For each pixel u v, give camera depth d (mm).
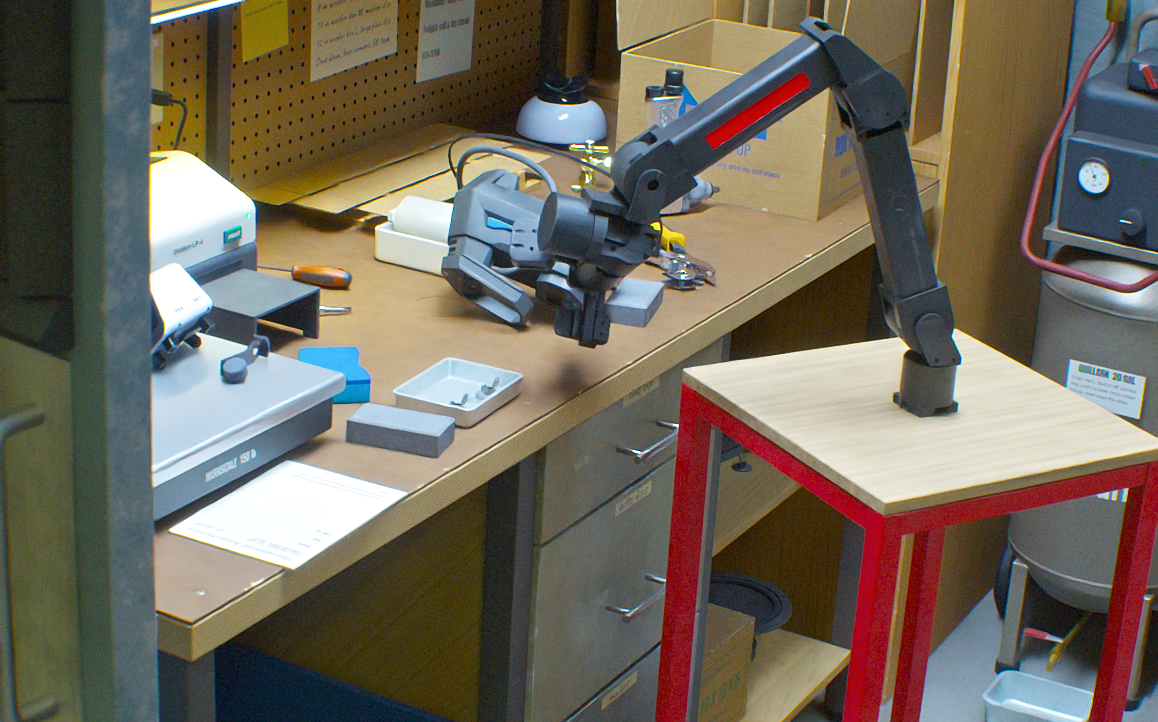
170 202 2497
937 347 2411
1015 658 3788
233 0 2484
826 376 2550
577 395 2431
